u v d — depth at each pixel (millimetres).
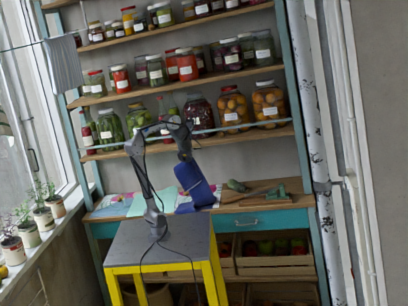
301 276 2309
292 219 2236
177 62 2364
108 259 2089
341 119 819
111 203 2791
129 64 2680
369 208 654
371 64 561
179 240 2095
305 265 2326
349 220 751
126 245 2176
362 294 775
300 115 2177
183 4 2390
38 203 2409
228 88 2351
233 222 2349
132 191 2894
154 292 2720
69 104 2624
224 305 2380
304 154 2216
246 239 2668
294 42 800
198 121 2408
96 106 2827
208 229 2127
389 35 546
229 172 2637
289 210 2230
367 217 674
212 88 2544
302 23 783
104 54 2719
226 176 2649
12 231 2127
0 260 2141
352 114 645
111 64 2719
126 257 2065
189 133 2157
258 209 2273
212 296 1938
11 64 2511
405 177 581
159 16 2319
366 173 630
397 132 570
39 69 2863
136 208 2611
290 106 2385
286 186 2411
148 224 2337
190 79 2344
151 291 2837
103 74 2755
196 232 2128
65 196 2827
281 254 2413
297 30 789
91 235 2684
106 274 2058
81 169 2687
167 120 2109
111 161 2891
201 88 2566
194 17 2382
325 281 2259
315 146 828
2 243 2136
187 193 2597
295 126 2196
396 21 540
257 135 2274
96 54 2737
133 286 2940
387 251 612
